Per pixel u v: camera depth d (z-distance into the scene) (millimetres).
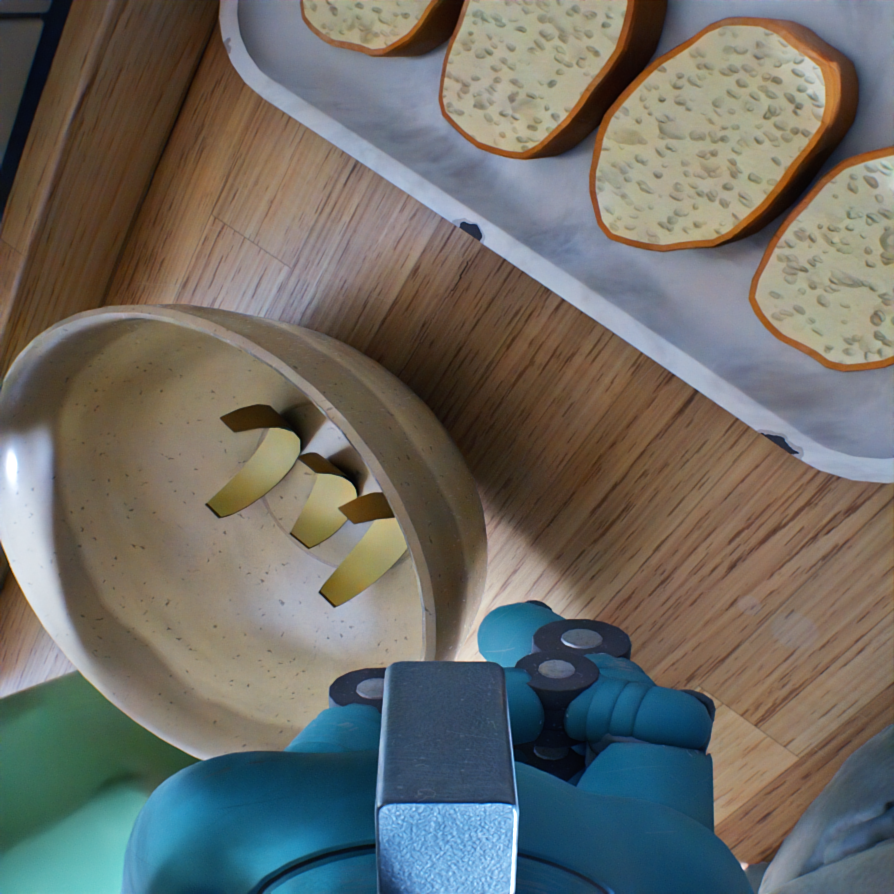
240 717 437
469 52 340
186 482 473
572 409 392
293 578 470
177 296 472
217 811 156
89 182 431
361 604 453
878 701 368
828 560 361
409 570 440
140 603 466
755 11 313
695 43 304
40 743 463
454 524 352
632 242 334
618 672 250
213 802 157
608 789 211
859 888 249
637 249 357
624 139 324
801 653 377
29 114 427
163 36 400
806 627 373
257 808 155
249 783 159
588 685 231
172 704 443
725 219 317
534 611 278
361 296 422
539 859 145
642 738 225
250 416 425
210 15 409
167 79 419
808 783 392
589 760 236
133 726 486
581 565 412
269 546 474
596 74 322
